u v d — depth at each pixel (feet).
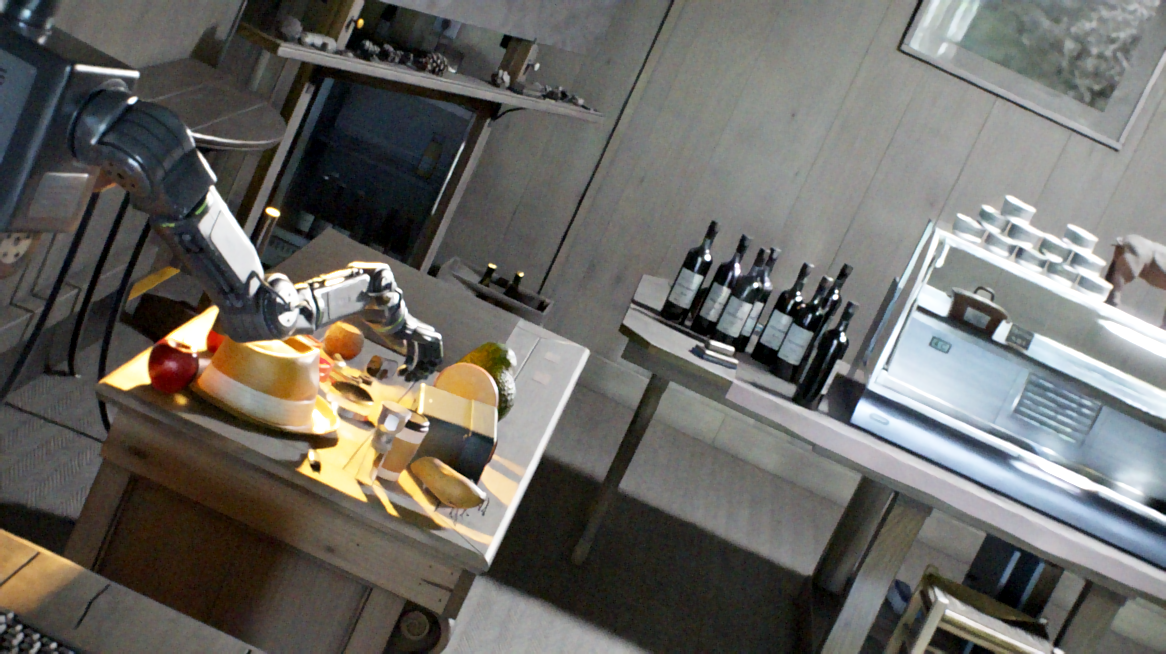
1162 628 28.325
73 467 18.237
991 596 21.622
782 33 27.539
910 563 27.164
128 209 20.812
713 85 27.714
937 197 27.716
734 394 19.960
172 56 19.795
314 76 21.871
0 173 9.776
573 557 21.498
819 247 27.939
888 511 20.424
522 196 28.139
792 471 28.381
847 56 27.521
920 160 27.657
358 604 11.899
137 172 9.777
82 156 9.904
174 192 9.896
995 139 27.538
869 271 27.936
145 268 21.732
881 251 27.882
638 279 28.193
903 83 27.520
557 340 17.122
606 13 25.797
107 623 7.886
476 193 28.181
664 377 20.260
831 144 27.714
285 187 26.627
